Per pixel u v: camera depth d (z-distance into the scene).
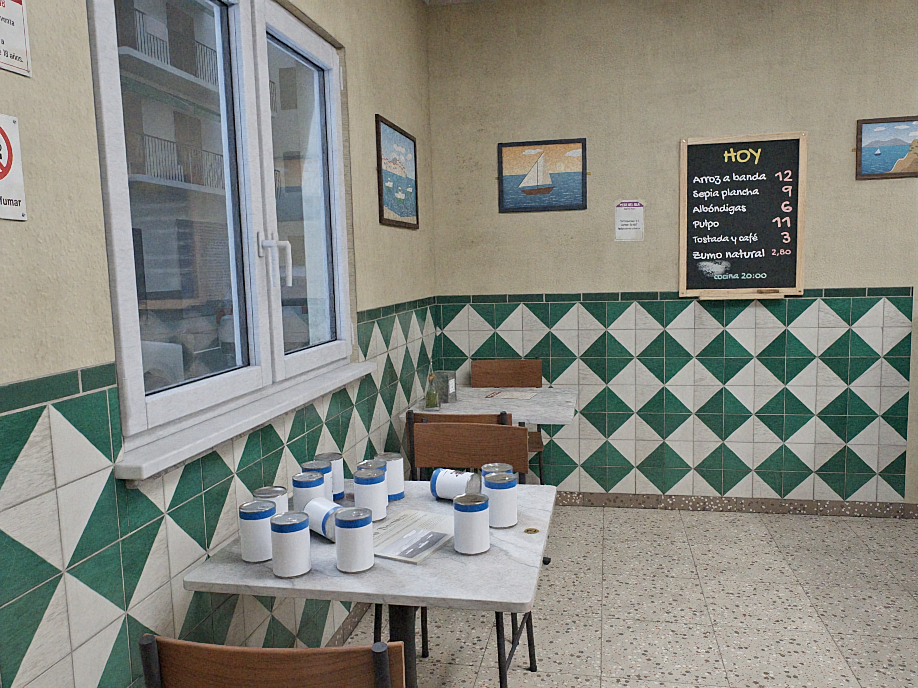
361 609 2.806
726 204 3.677
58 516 1.264
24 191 1.193
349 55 2.704
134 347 1.488
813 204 3.612
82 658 1.319
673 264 3.776
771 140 3.602
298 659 0.990
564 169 3.817
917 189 3.515
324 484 1.822
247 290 2.016
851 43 3.496
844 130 3.546
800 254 3.628
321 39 2.527
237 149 1.973
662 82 3.682
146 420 1.526
